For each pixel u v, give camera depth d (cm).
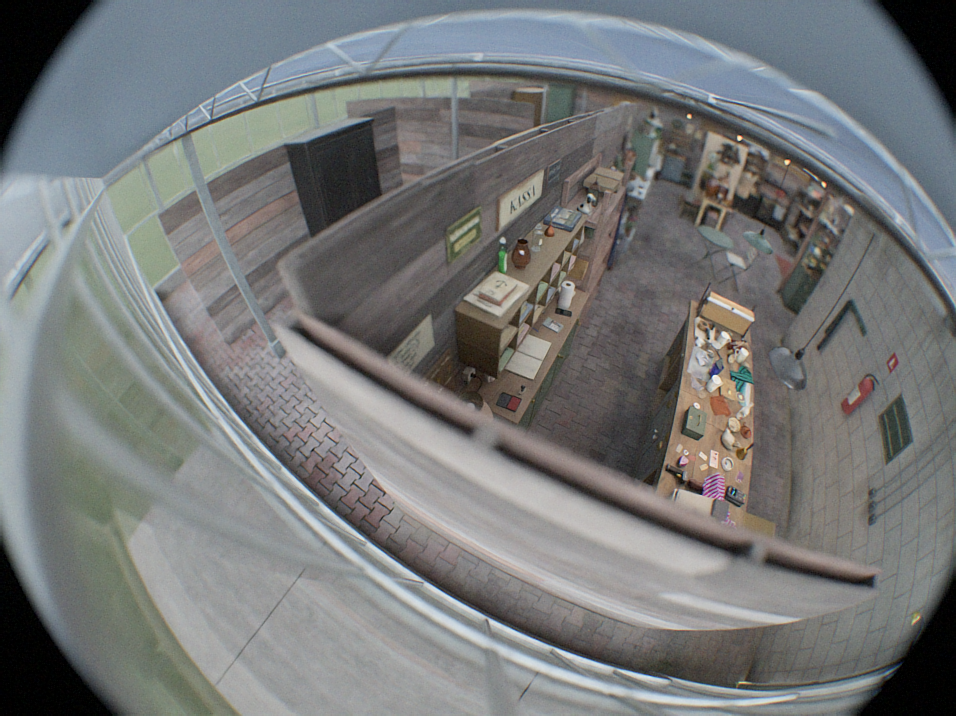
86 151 22.9
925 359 79.7
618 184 297.4
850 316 214.8
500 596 207.4
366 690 144.7
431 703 143.1
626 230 494.9
